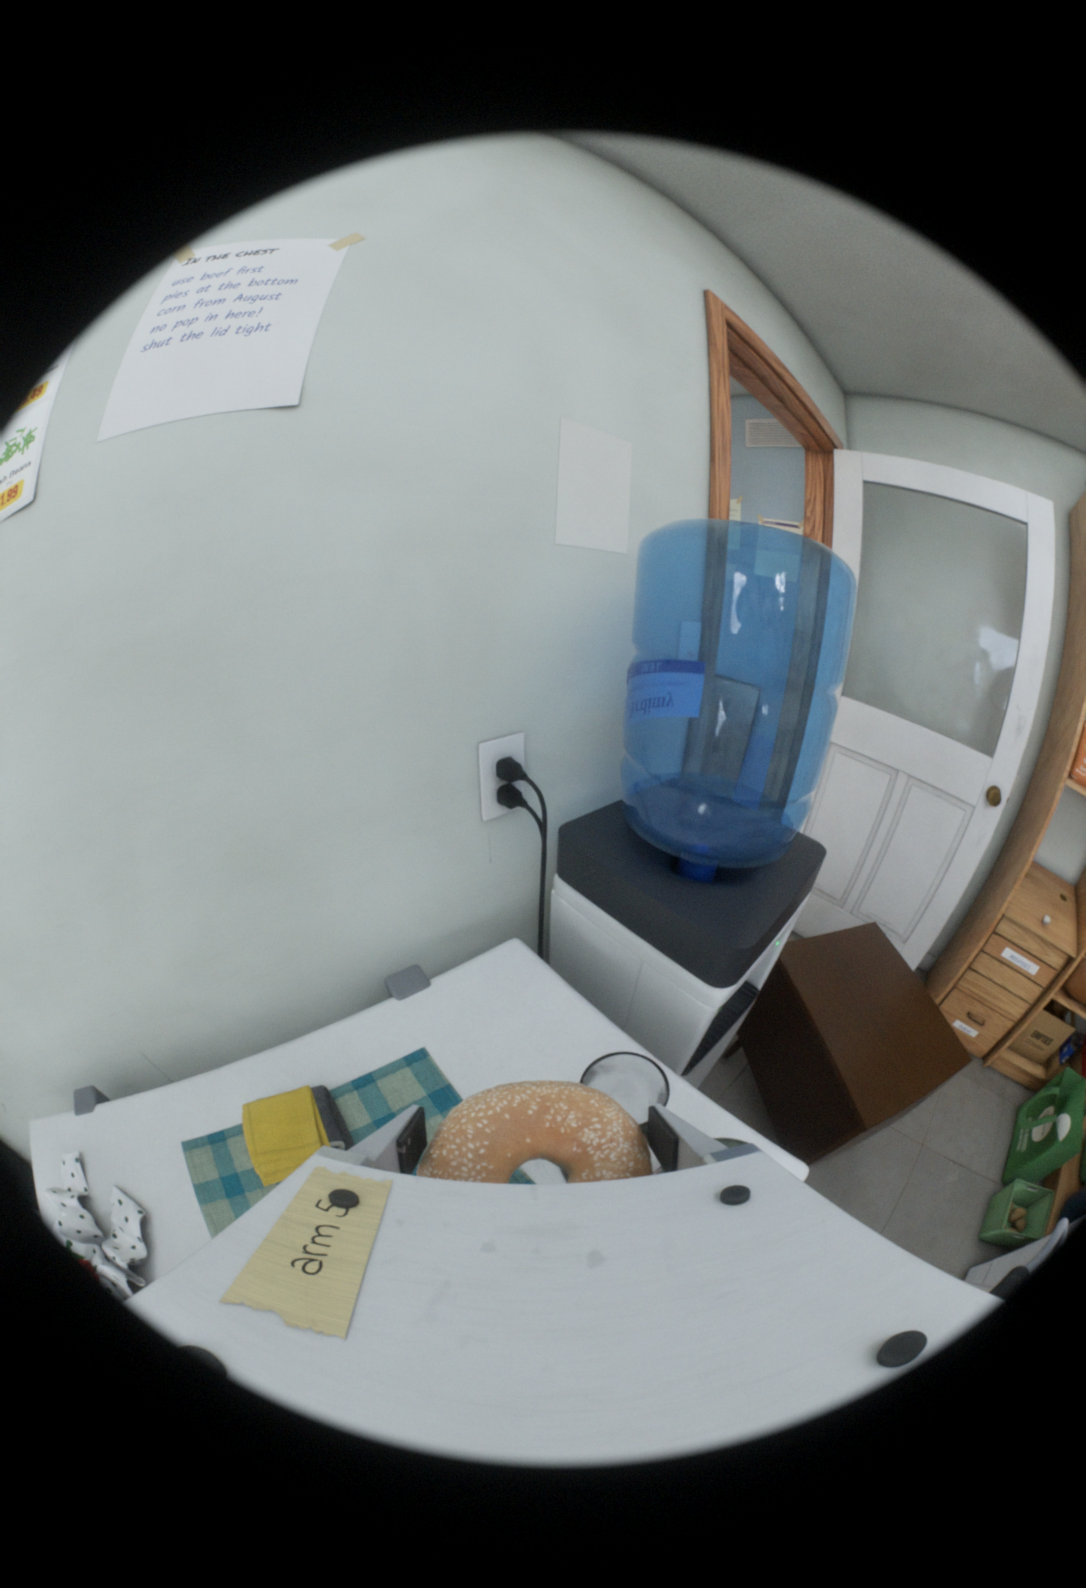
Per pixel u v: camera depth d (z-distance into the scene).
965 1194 0.409
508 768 0.543
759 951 0.462
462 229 0.134
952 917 1.248
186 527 0.209
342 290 0.144
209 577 0.249
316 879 0.446
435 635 0.437
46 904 0.187
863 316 0.353
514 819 0.628
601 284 0.281
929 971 1.342
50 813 0.185
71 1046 0.200
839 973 0.842
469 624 0.458
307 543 0.301
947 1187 0.478
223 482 0.212
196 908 0.342
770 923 0.443
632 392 0.427
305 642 0.344
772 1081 0.838
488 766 0.553
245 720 0.330
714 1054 0.731
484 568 0.438
